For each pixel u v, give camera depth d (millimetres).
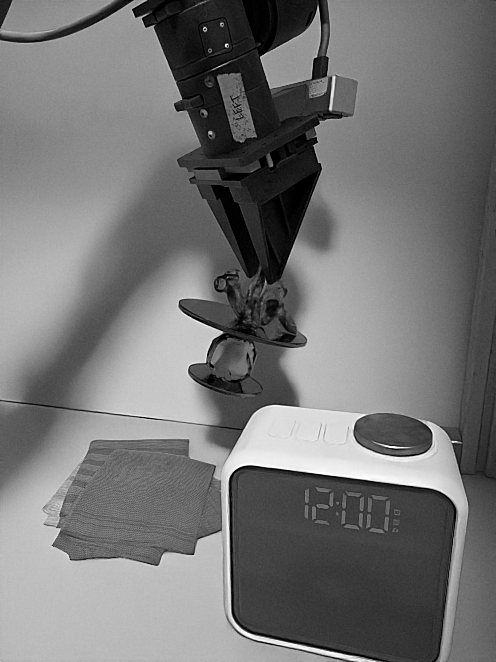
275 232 400
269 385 607
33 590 381
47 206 623
